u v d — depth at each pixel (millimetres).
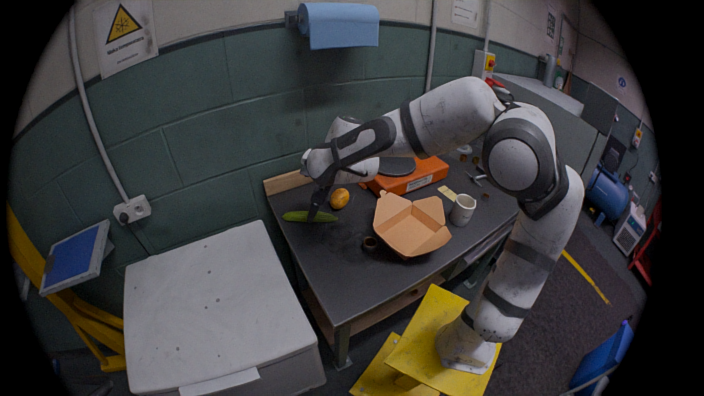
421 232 830
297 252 779
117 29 386
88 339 758
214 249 794
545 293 1405
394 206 848
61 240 582
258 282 704
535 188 242
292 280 1458
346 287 683
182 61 568
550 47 1348
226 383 482
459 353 559
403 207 862
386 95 989
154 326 556
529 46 1213
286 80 769
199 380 466
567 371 875
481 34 984
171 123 661
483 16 912
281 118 847
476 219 870
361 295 662
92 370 876
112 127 550
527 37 1147
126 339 500
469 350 545
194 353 517
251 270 736
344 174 553
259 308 639
